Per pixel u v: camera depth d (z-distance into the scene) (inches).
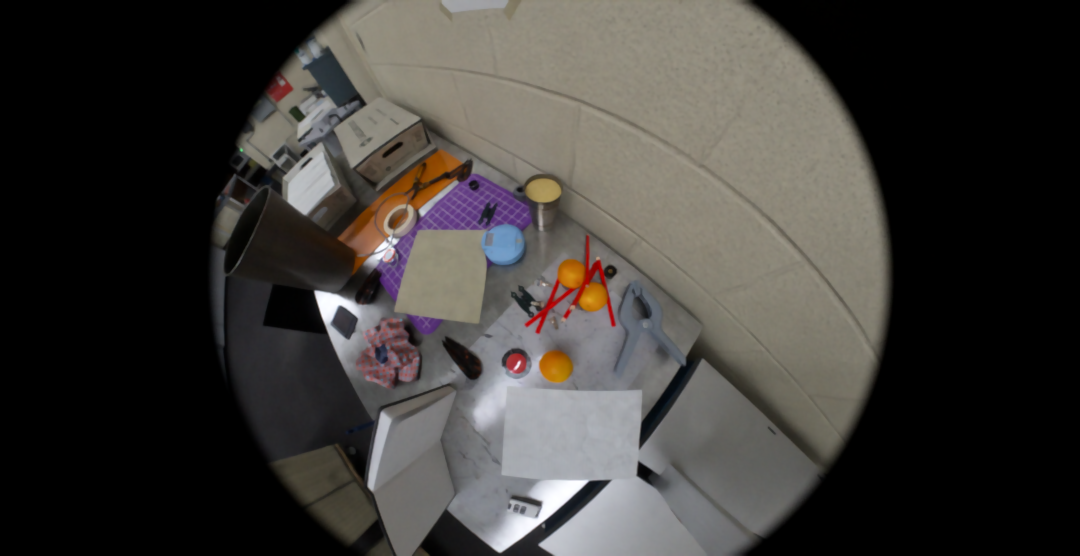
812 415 10.50
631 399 14.54
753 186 6.61
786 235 6.59
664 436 13.26
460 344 16.27
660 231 13.47
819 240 5.30
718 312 14.33
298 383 39.08
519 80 10.83
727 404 13.73
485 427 13.85
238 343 41.00
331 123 32.32
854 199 3.30
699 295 14.91
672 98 6.50
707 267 12.28
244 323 44.63
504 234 18.10
